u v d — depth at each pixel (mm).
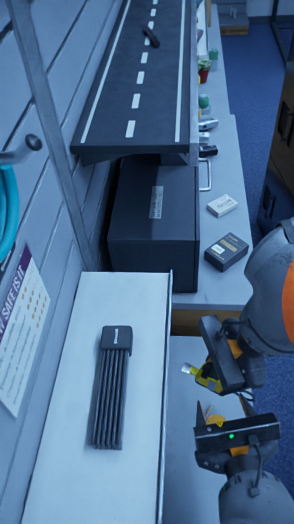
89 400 677
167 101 862
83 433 641
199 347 1087
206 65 2057
